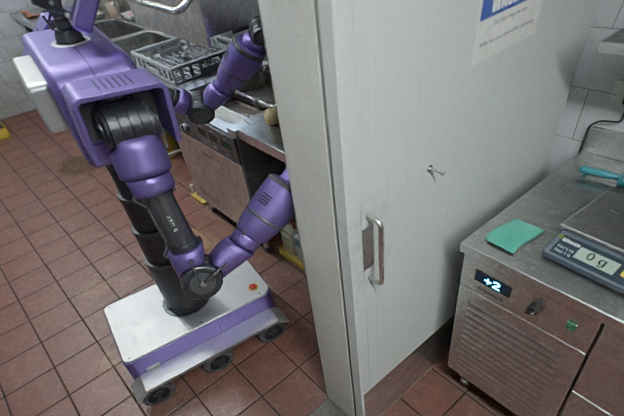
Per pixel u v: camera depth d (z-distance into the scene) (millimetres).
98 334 2333
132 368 1884
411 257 1366
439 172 1165
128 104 1126
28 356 2275
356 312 1302
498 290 1354
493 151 1382
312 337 2176
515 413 1633
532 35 1203
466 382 1913
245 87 2739
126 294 2533
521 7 1107
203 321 1980
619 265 1165
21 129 4406
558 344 1299
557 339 1292
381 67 890
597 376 1259
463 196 1397
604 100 1546
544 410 1504
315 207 1141
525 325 1355
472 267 1390
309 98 921
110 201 3282
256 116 2173
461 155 1267
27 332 2397
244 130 2053
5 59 4438
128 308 2088
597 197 1340
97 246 2892
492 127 1305
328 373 1756
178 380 2074
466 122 1199
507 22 1099
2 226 3172
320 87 877
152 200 1204
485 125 1273
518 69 1242
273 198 1287
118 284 2602
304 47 851
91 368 2177
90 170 3661
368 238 1158
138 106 1126
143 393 1870
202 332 1986
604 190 1476
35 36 1390
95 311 2459
